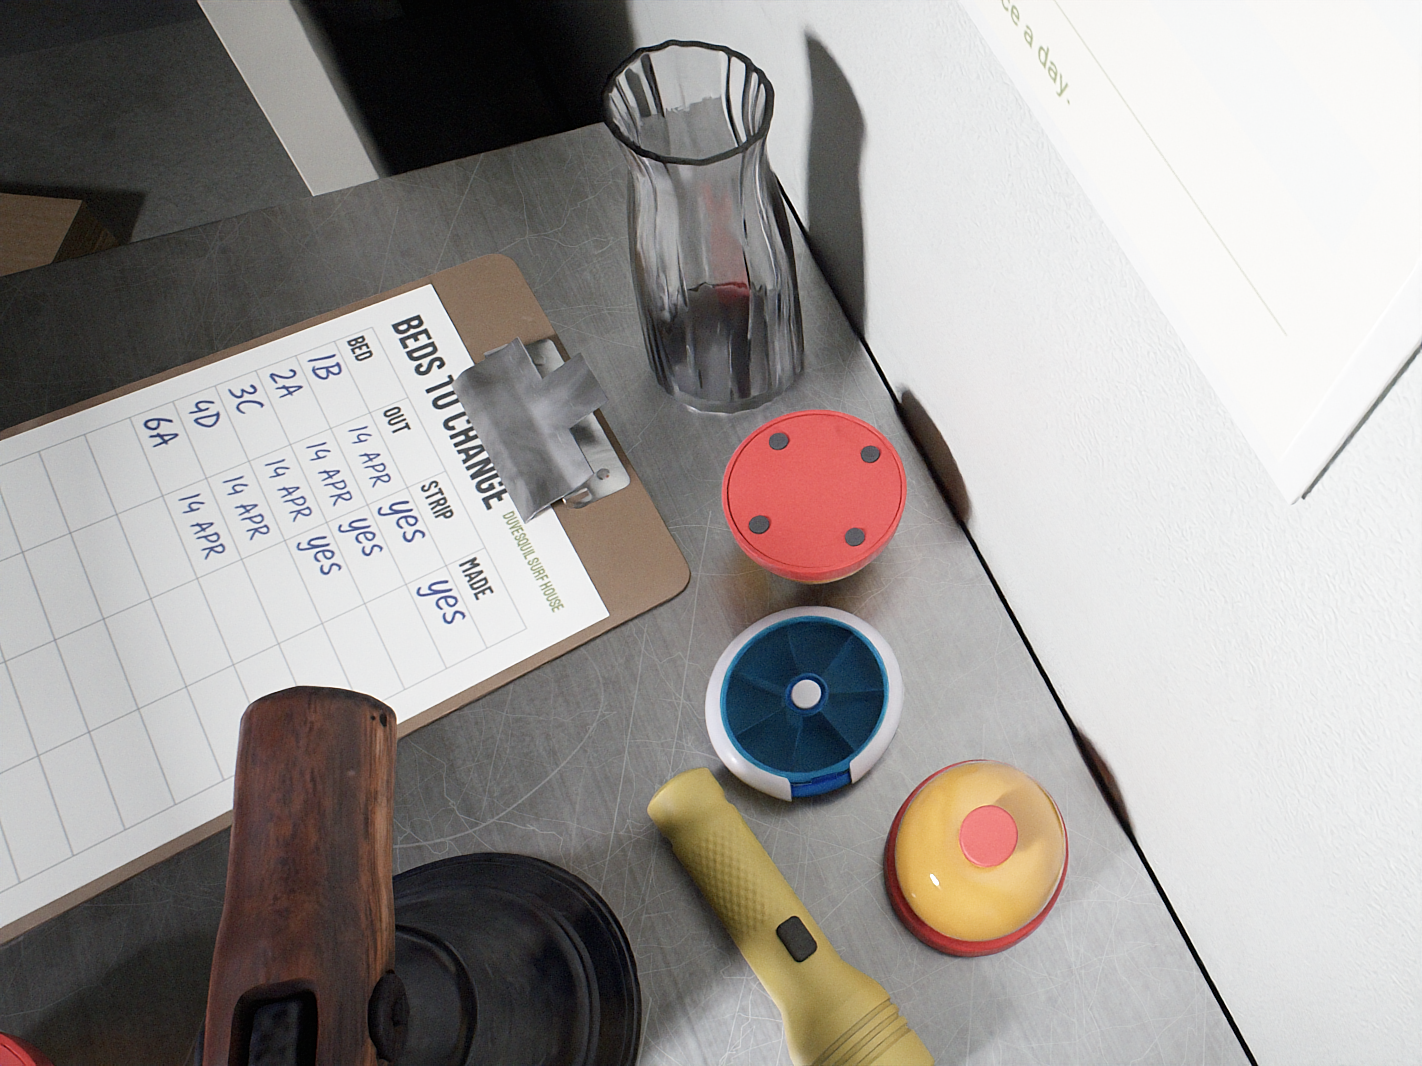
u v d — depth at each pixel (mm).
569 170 704
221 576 554
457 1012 404
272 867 366
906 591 623
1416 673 314
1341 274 268
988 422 551
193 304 618
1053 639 588
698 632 591
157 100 1666
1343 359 279
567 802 542
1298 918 446
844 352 683
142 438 577
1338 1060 463
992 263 472
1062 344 441
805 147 654
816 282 702
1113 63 321
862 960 536
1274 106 266
